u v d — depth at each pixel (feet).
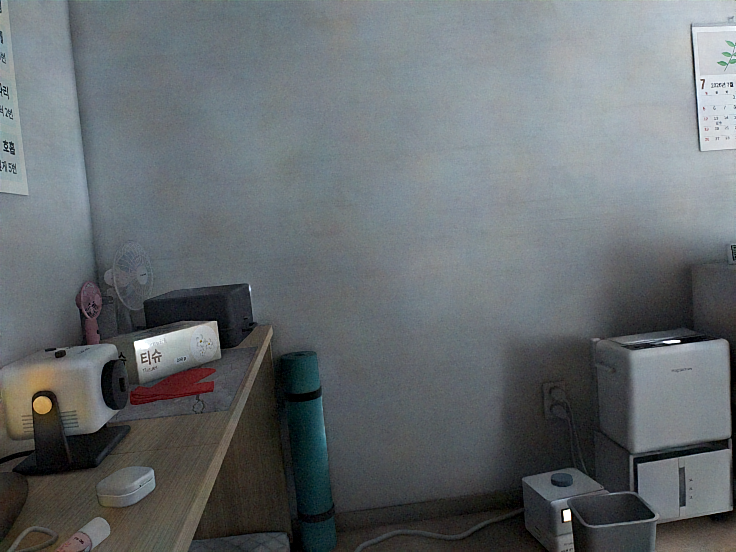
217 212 5.982
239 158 5.962
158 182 5.908
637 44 6.241
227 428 2.863
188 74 5.857
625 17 6.208
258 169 5.987
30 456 2.515
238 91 5.913
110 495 2.036
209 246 5.999
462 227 6.215
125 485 2.041
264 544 5.800
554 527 5.310
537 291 6.338
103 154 5.840
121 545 1.774
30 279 4.472
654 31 6.247
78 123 5.754
